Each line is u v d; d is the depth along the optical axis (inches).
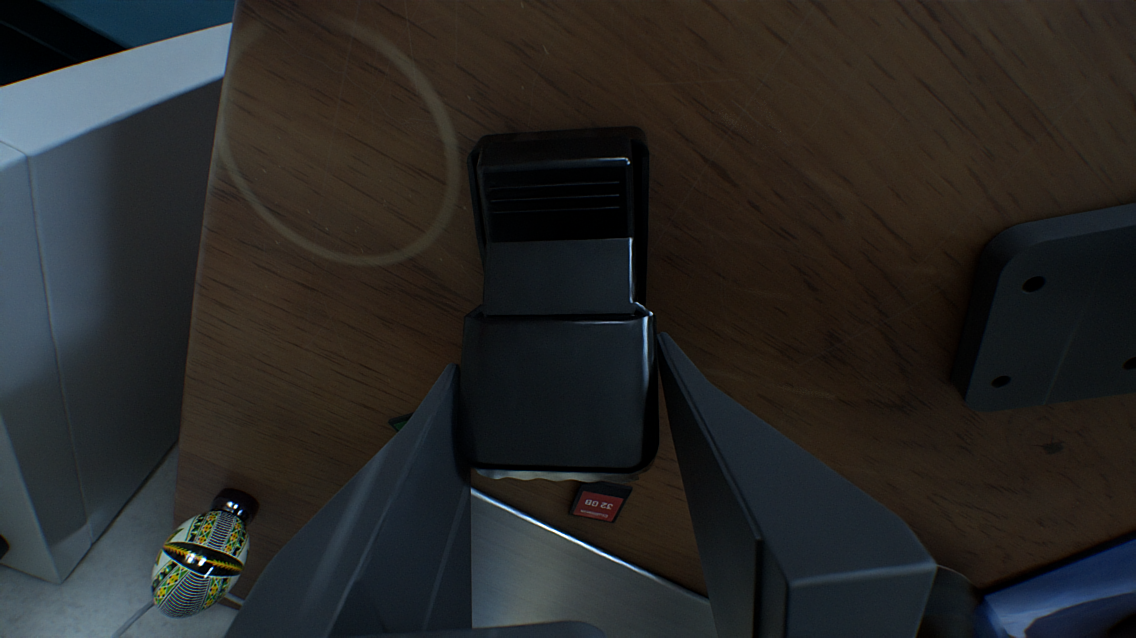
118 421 13.30
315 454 9.69
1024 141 4.79
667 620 12.44
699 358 7.09
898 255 5.75
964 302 6.05
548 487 9.54
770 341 6.76
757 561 2.93
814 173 5.26
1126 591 9.84
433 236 6.26
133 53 9.00
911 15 4.25
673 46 4.64
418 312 7.08
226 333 7.77
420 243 6.34
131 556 16.47
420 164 5.66
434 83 5.08
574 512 9.85
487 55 4.86
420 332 7.32
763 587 2.98
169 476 18.67
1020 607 10.63
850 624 2.69
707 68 4.73
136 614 11.73
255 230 6.46
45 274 7.99
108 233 9.08
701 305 6.51
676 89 4.89
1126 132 4.60
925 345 6.53
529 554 10.88
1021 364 6.02
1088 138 4.68
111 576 15.83
